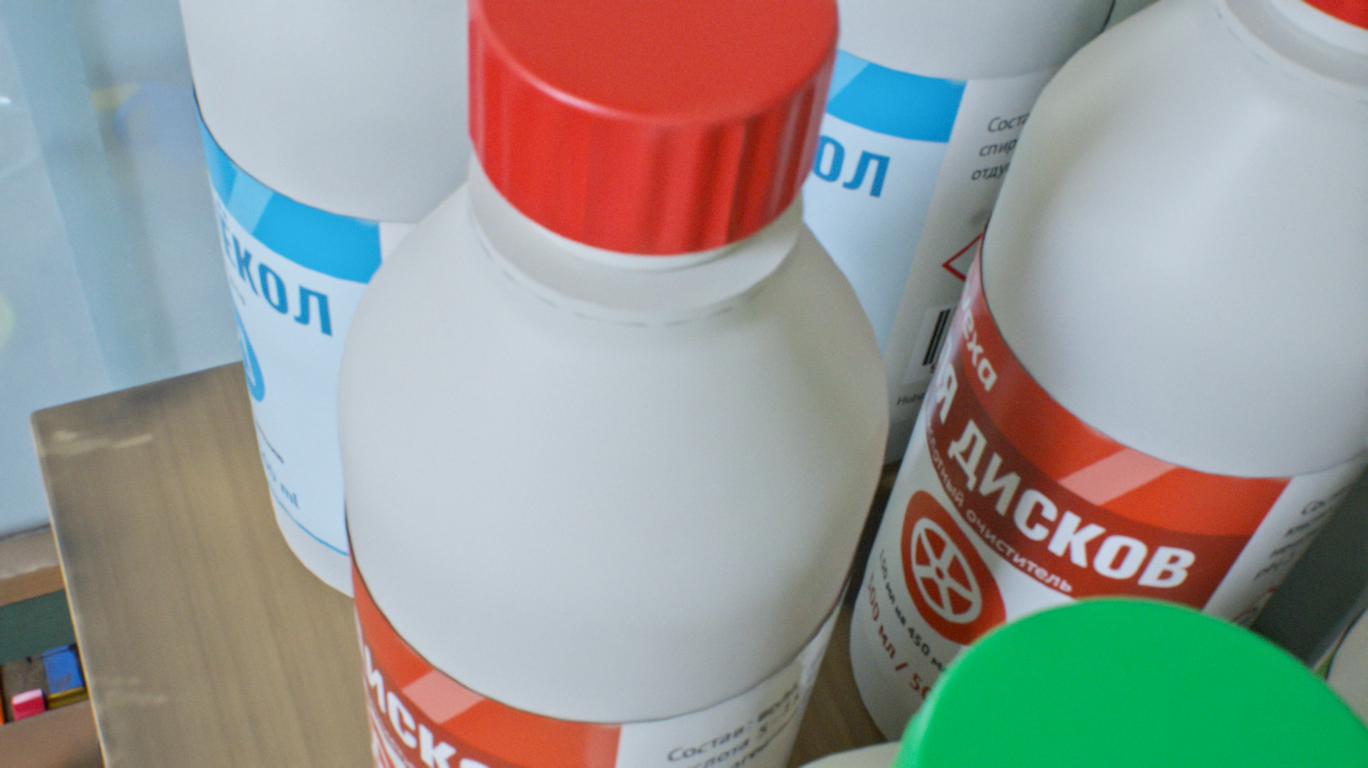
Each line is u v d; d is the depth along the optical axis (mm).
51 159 1417
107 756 311
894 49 273
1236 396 215
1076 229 217
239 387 367
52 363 1282
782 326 172
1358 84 194
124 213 1381
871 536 359
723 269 164
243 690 321
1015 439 245
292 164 237
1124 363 220
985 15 265
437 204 241
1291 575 347
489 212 166
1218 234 205
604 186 148
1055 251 221
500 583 176
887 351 333
